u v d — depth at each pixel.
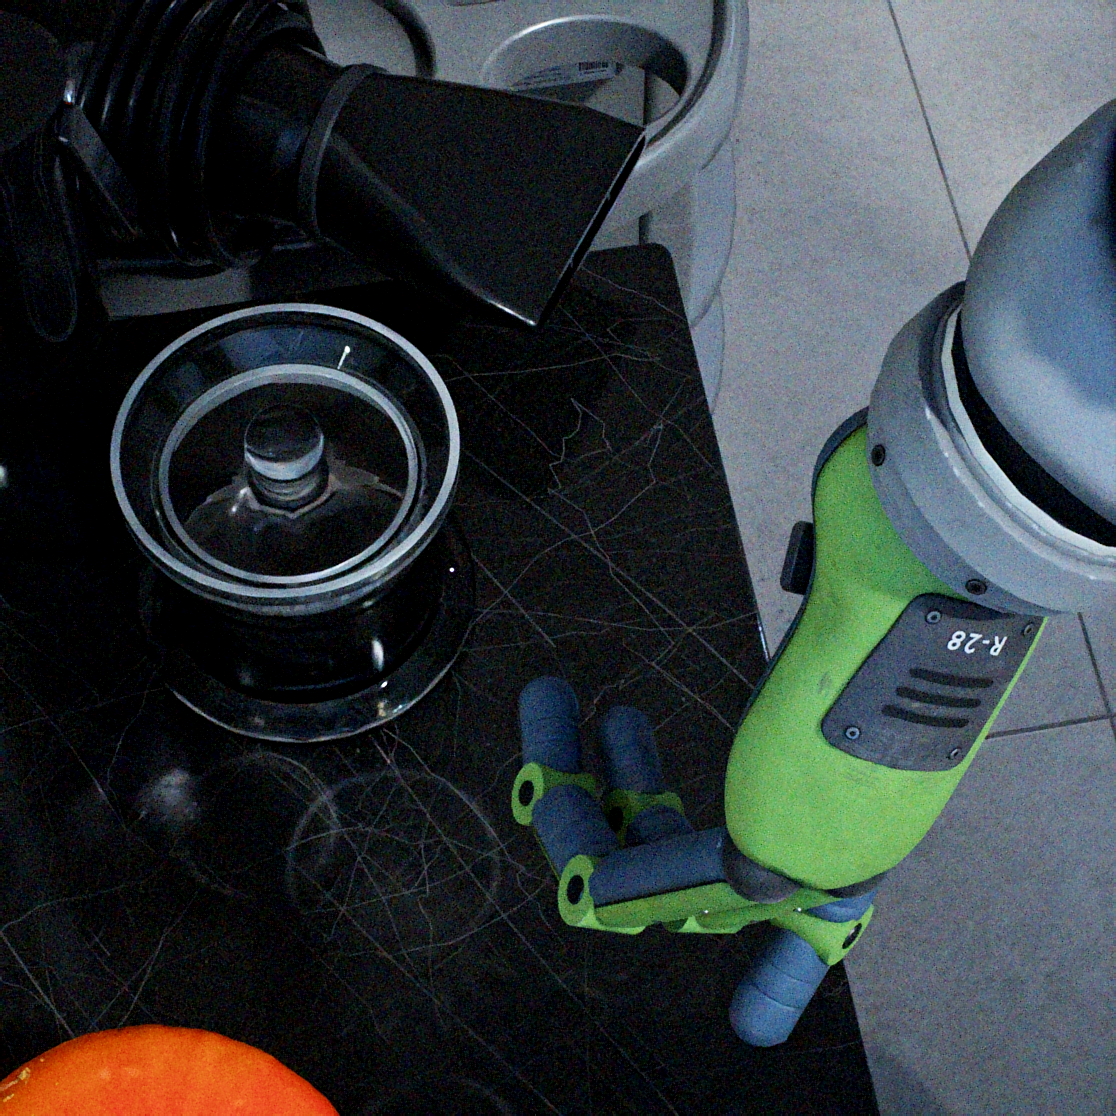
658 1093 0.844
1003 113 2.168
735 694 0.911
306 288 1.022
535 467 0.953
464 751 0.901
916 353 0.539
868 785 0.587
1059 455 0.519
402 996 0.860
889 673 0.571
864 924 0.671
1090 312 0.509
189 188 0.936
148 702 0.909
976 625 0.568
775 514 1.990
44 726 0.905
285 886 0.878
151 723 0.905
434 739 0.903
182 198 0.952
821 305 2.078
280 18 0.954
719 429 2.025
